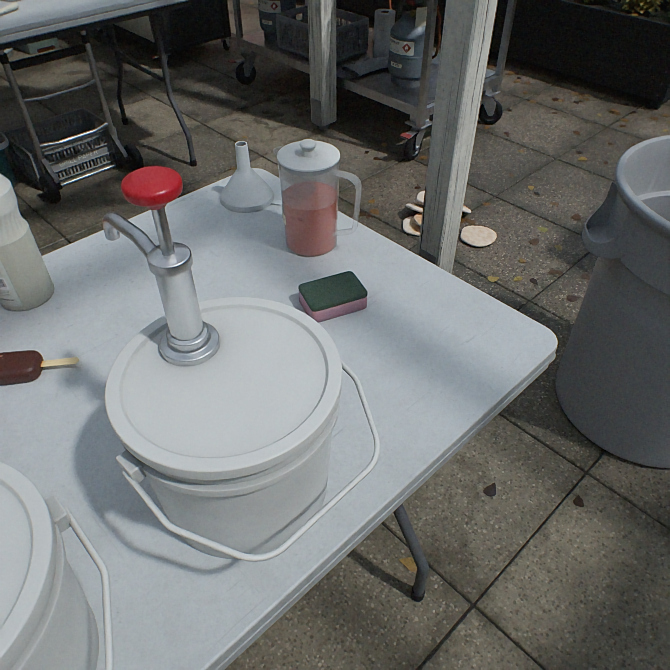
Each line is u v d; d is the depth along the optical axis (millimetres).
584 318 1552
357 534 674
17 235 865
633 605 1334
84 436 760
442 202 1858
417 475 721
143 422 536
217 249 1054
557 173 2752
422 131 2770
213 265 1021
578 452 1632
